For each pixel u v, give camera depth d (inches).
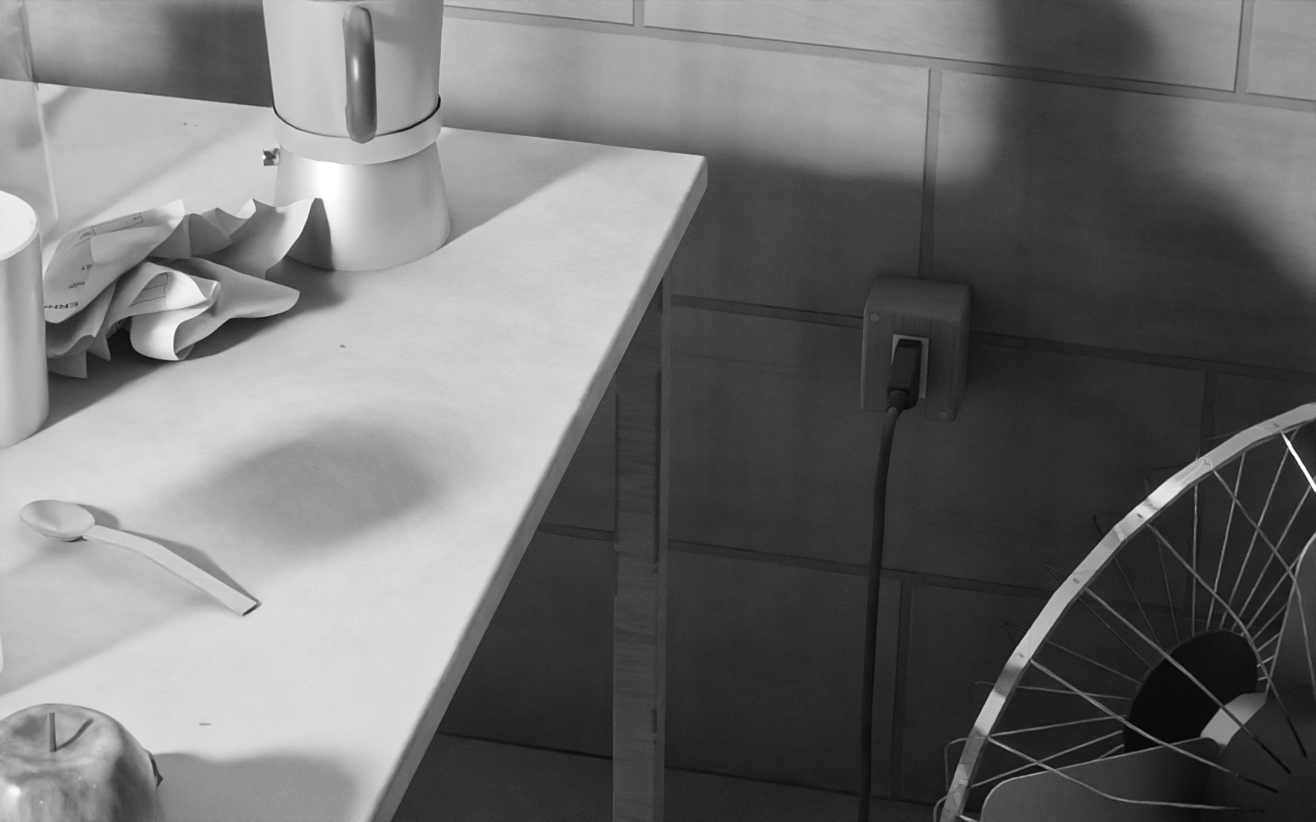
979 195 91.82
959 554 97.39
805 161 92.52
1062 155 90.70
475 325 65.50
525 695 103.27
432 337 65.08
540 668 102.65
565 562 100.59
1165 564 96.01
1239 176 89.80
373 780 53.09
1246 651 86.79
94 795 48.95
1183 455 94.20
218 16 94.46
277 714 54.56
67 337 63.45
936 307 91.95
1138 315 92.46
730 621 100.27
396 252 67.40
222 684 55.25
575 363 64.29
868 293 94.02
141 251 63.87
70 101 73.84
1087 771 81.84
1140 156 90.19
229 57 95.01
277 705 54.77
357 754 53.67
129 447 61.52
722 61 91.65
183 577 57.37
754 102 92.02
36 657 55.81
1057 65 89.48
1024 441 95.14
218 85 95.52
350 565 58.31
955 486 96.34
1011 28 89.28
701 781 102.77
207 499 60.05
